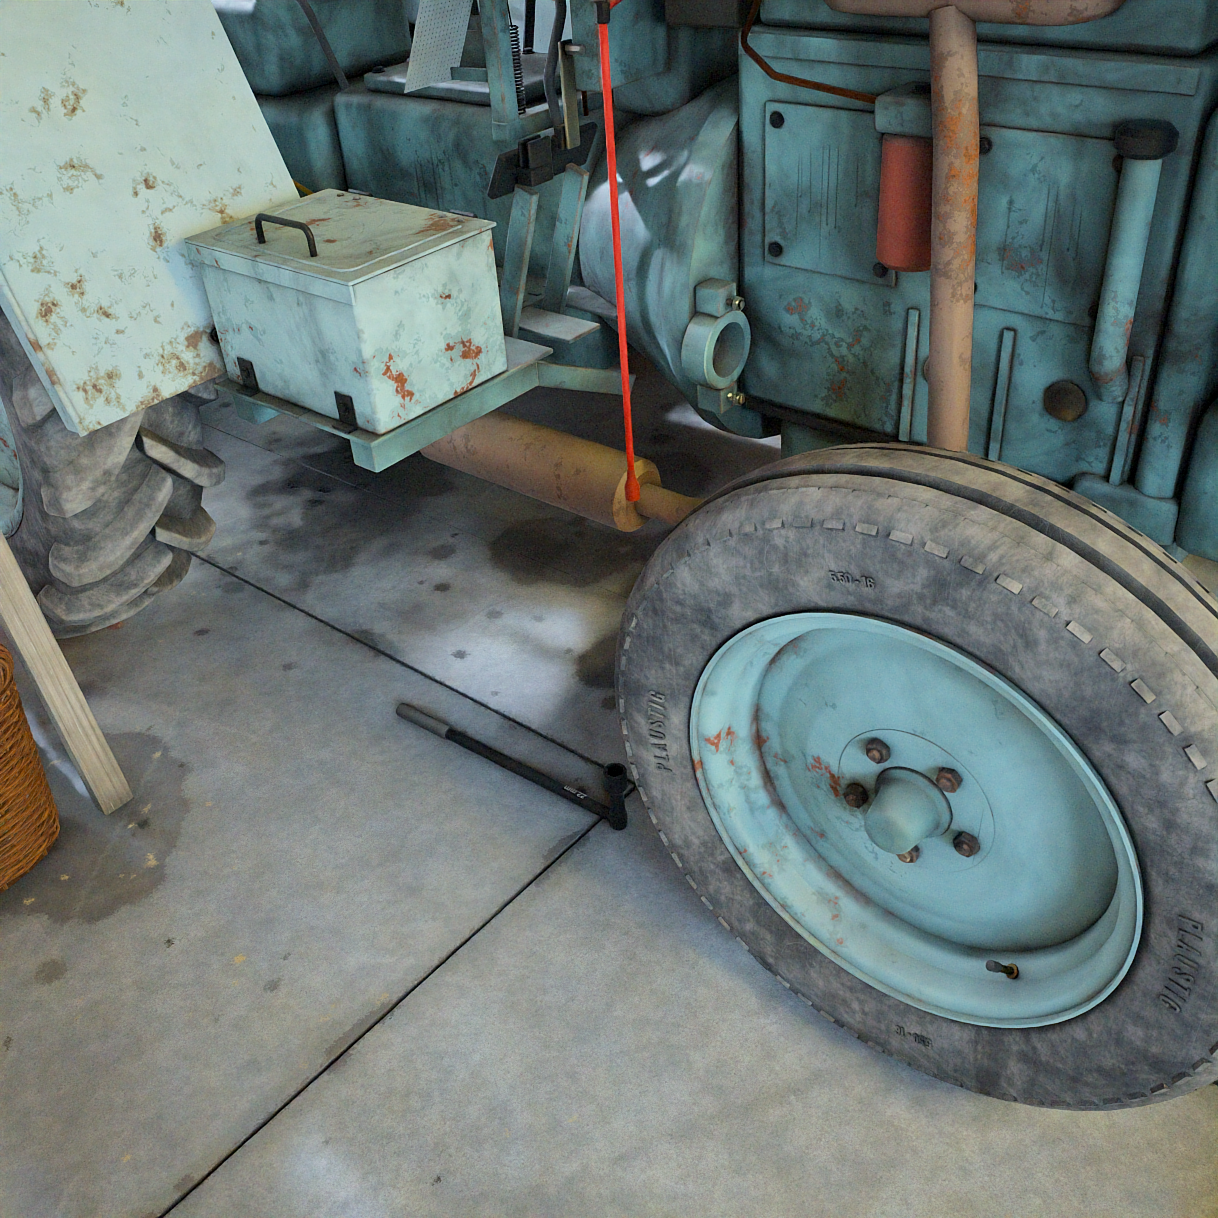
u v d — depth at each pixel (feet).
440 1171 4.320
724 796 4.437
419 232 4.838
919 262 4.483
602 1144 4.366
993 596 3.163
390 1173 4.326
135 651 7.090
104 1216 4.257
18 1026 4.952
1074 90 4.072
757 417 5.918
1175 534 4.560
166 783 6.123
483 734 6.274
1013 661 3.237
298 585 7.558
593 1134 4.400
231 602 7.450
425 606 7.273
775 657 4.184
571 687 6.544
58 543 5.939
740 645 3.961
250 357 5.144
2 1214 4.285
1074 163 4.167
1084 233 4.262
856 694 3.937
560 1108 4.495
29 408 5.232
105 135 5.072
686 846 4.643
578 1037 4.742
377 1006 4.924
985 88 4.261
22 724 5.480
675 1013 4.804
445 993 4.955
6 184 4.798
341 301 4.492
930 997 4.209
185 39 5.324
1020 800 3.697
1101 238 4.232
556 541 7.781
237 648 7.046
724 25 4.903
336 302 4.554
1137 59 3.933
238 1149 4.441
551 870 5.471
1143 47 3.926
